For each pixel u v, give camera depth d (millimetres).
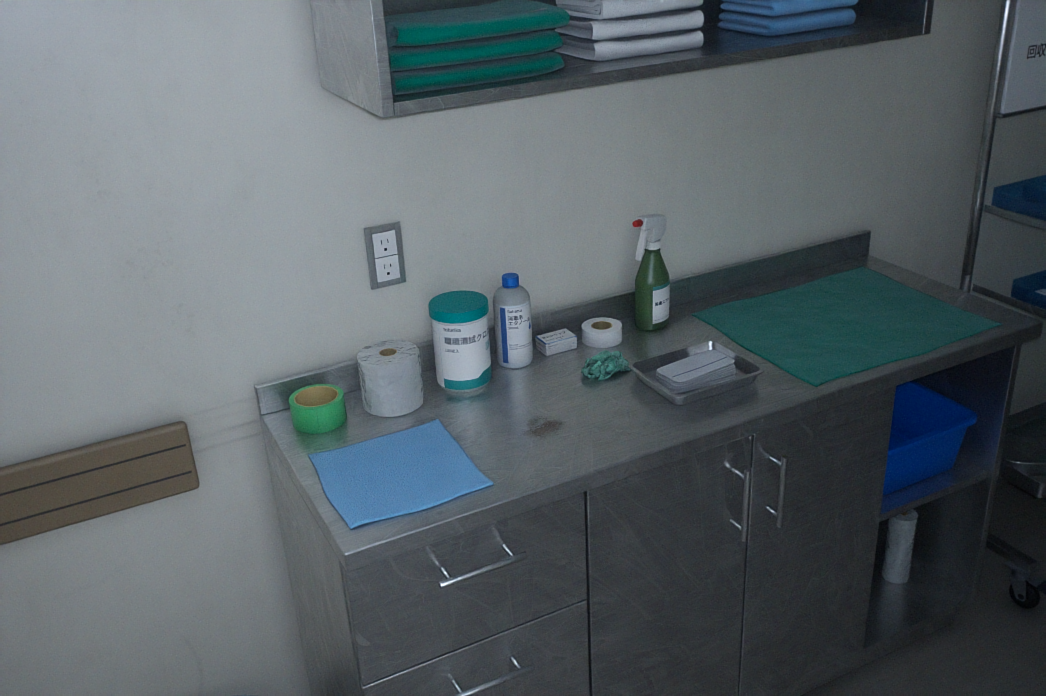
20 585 1790
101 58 1545
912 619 2348
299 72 1691
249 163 1707
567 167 1999
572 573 1730
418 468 1666
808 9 1845
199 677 2033
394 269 1896
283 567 2031
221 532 1937
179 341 1763
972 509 2336
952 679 2334
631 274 2171
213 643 2019
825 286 2289
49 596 1822
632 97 2010
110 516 1821
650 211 2133
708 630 1958
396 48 1531
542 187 1990
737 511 1870
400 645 1610
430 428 1782
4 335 1625
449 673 1681
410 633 1610
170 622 1957
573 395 1878
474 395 1897
